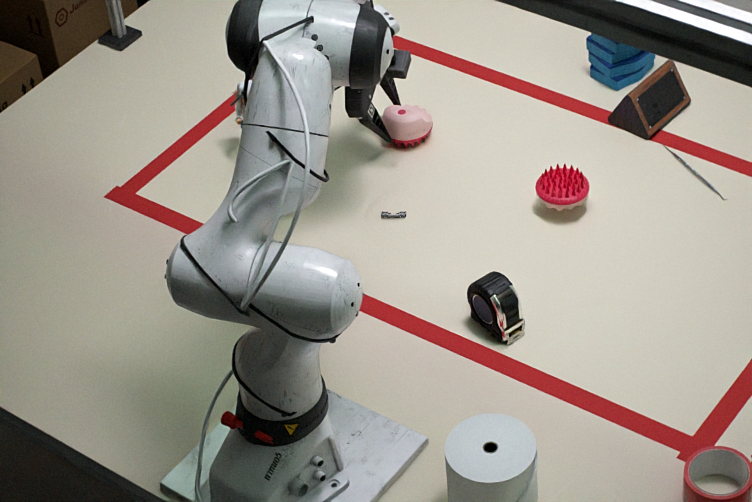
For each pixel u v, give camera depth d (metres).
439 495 2.393
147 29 3.299
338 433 2.476
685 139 2.918
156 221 2.877
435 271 2.730
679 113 2.972
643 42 1.390
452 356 2.589
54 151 3.042
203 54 3.220
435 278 2.718
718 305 2.620
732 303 2.620
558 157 2.911
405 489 2.407
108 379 2.614
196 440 2.507
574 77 3.072
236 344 2.317
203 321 2.690
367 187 2.895
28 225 2.898
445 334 2.624
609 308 2.635
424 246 2.775
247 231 2.188
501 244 2.763
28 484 3.228
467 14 3.243
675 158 2.884
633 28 1.394
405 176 2.908
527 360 2.570
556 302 2.655
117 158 3.011
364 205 2.862
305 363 2.256
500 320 2.570
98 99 3.145
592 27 1.414
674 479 2.377
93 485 3.214
